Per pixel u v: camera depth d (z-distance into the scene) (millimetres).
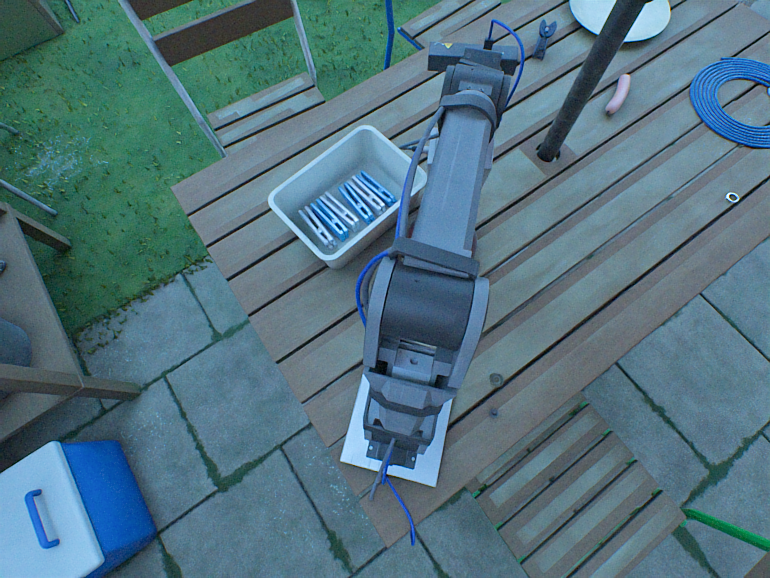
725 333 1435
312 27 1994
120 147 1760
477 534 1233
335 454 645
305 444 1329
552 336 706
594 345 699
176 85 1130
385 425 441
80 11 2058
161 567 1216
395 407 328
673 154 833
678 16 969
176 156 1739
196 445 1332
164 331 1469
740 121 859
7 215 1324
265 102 1243
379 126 869
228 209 803
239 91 1859
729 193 793
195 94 1857
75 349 1454
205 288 1523
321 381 685
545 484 1278
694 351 1415
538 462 882
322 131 866
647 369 1396
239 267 760
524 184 813
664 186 807
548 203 797
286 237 780
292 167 836
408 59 934
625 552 823
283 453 1330
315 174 750
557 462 882
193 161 1729
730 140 843
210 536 1242
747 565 1195
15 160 1744
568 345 700
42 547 968
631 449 1309
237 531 1245
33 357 1160
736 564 1196
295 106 1236
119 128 1796
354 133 753
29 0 1834
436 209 320
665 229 774
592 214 787
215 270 1548
